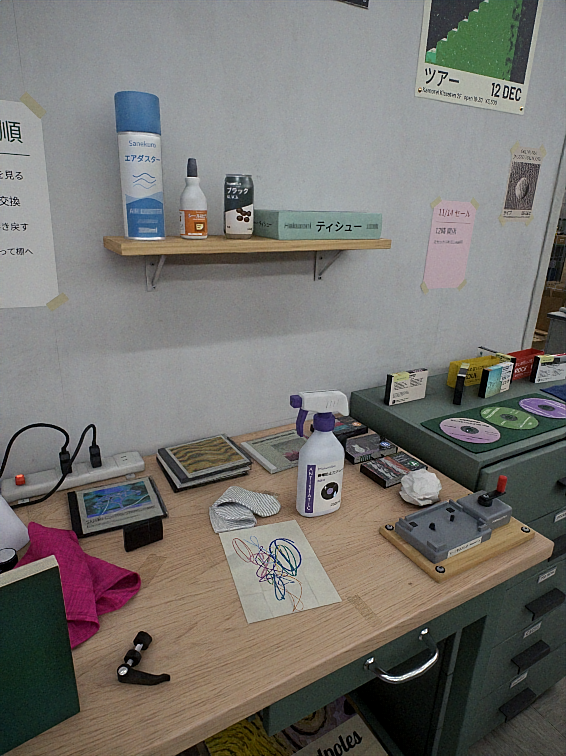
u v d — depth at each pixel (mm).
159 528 731
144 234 765
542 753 1284
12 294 781
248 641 577
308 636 586
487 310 1380
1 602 409
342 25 915
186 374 978
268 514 802
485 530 739
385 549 737
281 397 1114
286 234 859
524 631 1186
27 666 441
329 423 757
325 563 704
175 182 853
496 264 1339
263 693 520
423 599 647
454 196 1186
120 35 746
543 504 1029
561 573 1188
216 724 498
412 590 661
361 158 1024
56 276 804
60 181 767
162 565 690
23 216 755
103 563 673
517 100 1189
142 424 964
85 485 871
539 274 1435
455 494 882
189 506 823
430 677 1100
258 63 860
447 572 678
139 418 957
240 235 839
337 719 1094
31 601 425
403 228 1138
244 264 966
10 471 866
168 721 486
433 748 1135
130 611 613
